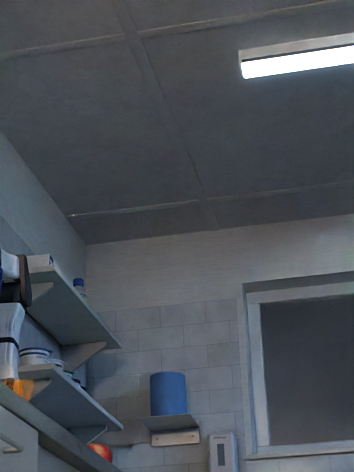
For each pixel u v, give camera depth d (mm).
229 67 3311
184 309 4339
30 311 3640
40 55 3215
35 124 3601
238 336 4245
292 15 3061
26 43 3154
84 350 3977
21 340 3555
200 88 3421
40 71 3297
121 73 3323
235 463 3937
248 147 3803
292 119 3627
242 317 4276
